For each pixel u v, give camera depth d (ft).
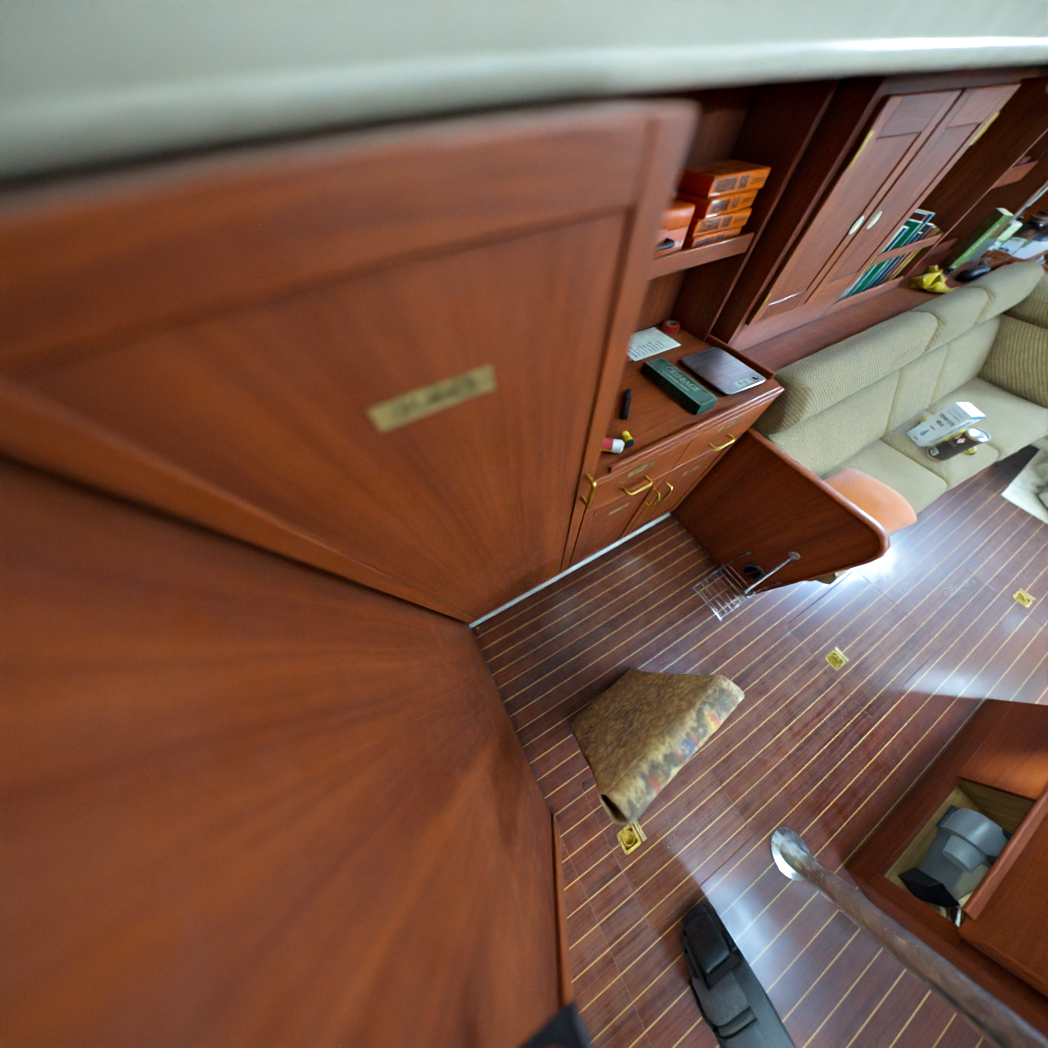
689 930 2.412
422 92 0.575
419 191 0.483
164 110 0.459
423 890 0.949
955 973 1.583
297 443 0.752
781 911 2.574
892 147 1.701
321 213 0.448
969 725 3.173
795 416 2.587
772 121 1.703
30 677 0.431
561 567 3.772
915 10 0.862
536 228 0.618
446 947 0.915
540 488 1.687
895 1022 2.232
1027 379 3.911
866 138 1.538
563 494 1.924
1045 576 4.010
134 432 0.559
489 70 0.590
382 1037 0.625
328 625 1.187
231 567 0.878
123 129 0.456
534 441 1.285
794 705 3.385
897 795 2.931
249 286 0.473
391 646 1.612
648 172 0.627
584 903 2.664
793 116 1.622
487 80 0.601
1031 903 1.795
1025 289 3.454
